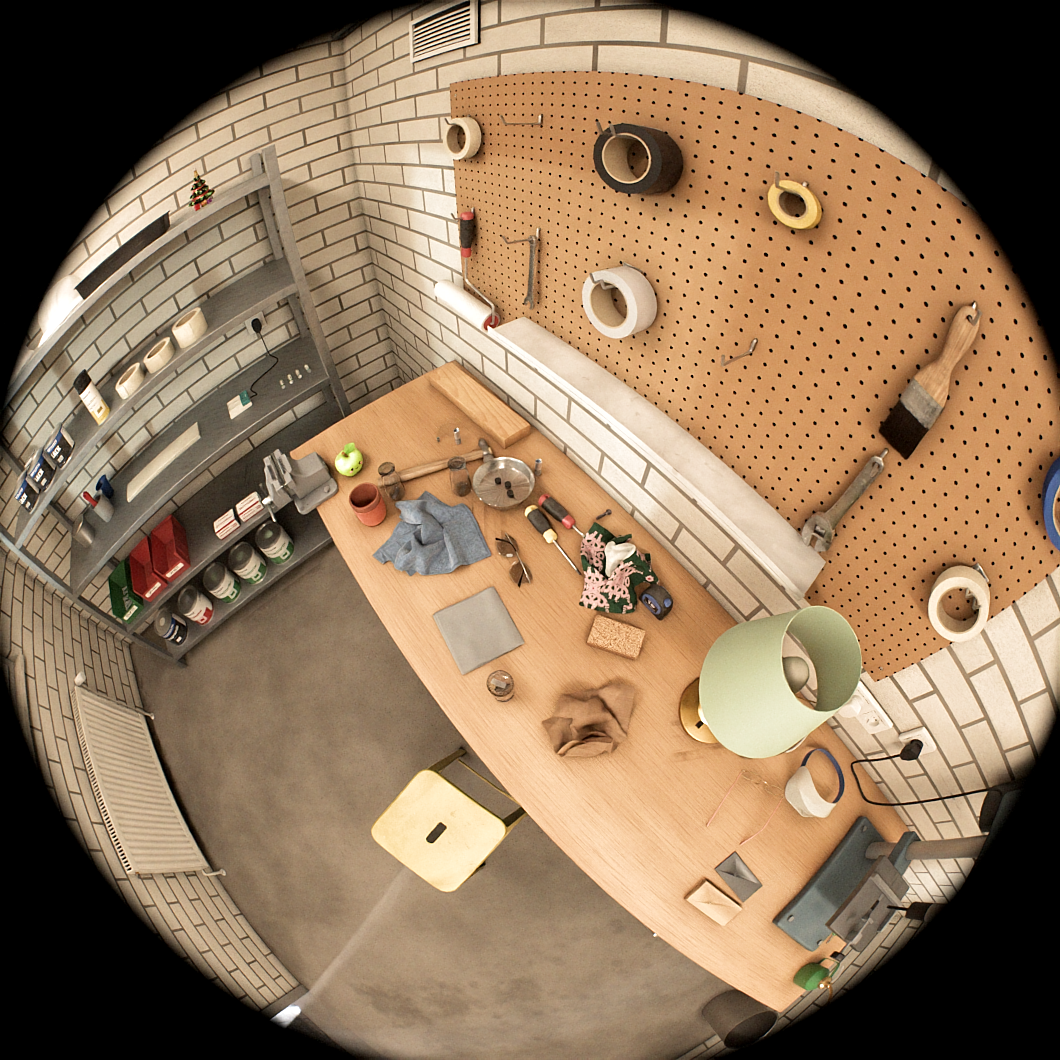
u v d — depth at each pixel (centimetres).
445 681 85.4
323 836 131.6
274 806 135.2
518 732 80.6
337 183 103.0
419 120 64.0
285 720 156.4
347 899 116.8
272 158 57.2
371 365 184.5
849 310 33.9
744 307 46.6
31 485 54.4
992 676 32.8
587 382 76.3
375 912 115.2
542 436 118.2
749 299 45.1
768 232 35.8
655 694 84.4
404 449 115.8
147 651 163.2
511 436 113.5
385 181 95.1
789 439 53.5
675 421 71.8
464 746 156.9
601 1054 68.3
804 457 52.8
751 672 50.9
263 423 123.6
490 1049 71.4
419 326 143.9
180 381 116.2
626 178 41.5
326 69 52.7
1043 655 21.5
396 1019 78.7
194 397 126.4
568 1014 87.7
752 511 62.9
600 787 74.9
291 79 48.6
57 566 97.1
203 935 62.2
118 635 152.1
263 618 179.6
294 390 128.1
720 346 54.2
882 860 42.9
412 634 90.3
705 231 42.8
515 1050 71.6
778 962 45.5
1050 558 18.7
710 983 91.3
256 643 173.1
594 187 50.1
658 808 72.1
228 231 88.0
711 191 37.2
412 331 152.2
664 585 96.7
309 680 166.6
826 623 53.3
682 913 58.8
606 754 78.3
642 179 38.3
